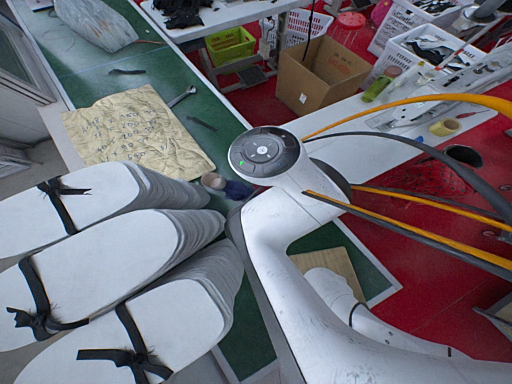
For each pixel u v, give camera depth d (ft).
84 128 2.158
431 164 3.348
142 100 2.263
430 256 4.170
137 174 0.956
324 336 0.245
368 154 2.292
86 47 2.821
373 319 0.982
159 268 0.717
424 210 4.522
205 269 0.924
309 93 4.296
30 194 0.880
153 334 0.713
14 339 0.635
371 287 1.775
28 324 0.636
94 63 2.712
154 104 2.315
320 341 0.238
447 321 3.757
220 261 1.118
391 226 0.272
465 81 1.703
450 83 1.634
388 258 4.145
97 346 0.700
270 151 0.420
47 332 0.637
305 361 0.228
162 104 2.334
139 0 7.168
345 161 2.256
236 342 1.619
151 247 0.740
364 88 5.710
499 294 3.930
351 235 1.933
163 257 0.729
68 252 0.732
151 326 0.721
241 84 5.476
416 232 0.259
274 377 2.211
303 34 4.753
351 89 4.390
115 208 0.863
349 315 1.047
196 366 1.433
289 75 4.387
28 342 0.634
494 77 1.789
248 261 0.444
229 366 1.563
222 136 2.320
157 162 1.999
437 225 4.404
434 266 4.101
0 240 0.809
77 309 0.667
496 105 0.286
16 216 0.845
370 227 4.370
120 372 0.675
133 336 0.709
